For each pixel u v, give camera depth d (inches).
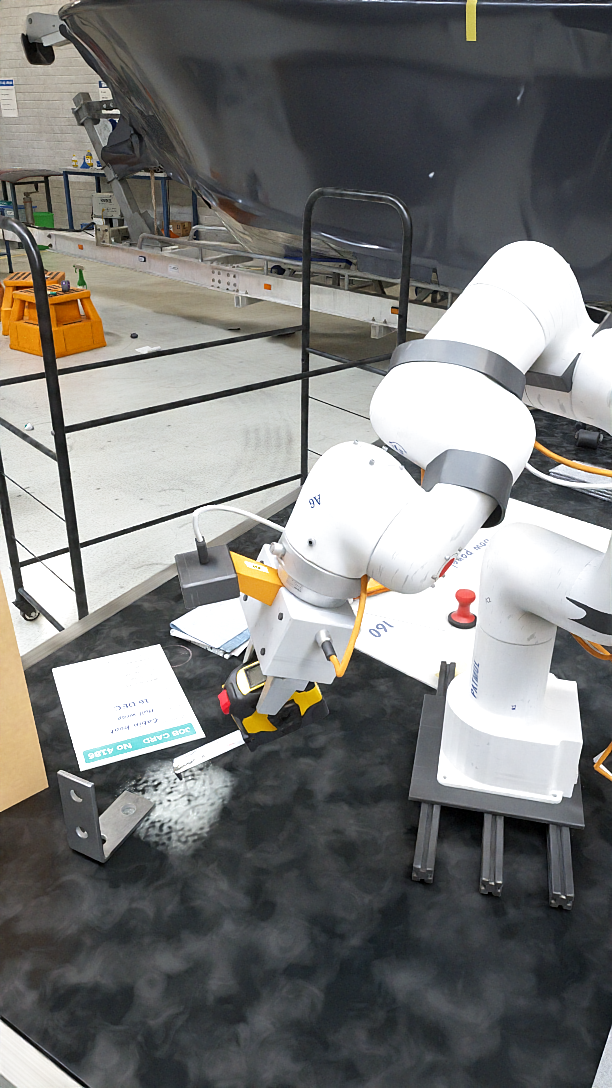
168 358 220.55
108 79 232.46
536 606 30.47
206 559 24.42
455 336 24.25
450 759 35.58
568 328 26.11
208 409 183.07
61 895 31.19
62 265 351.29
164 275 238.20
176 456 158.00
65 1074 25.40
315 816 34.79
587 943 29.56
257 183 179.57
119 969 28.52
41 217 382.55
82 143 391.61
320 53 153.12
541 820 33.29
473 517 22.95
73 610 109.07
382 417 24.56
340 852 33.11
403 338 104.77
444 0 135.22
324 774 37.00
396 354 25.09
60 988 27.89
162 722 39.98
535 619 32.17
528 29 130.64
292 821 34.53
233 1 156.43
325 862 32.66
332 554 23.74
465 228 153.40
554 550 30.15
